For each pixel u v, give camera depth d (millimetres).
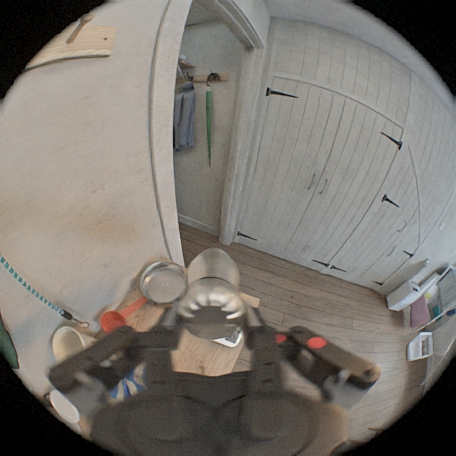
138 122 264
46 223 146
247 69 677
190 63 768
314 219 1292
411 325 735
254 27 309
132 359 51
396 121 478
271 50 565
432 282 726
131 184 331
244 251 1777
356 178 920
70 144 146
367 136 695
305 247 1511
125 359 50
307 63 552
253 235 1699
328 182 1052
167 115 315
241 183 1310
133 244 408
